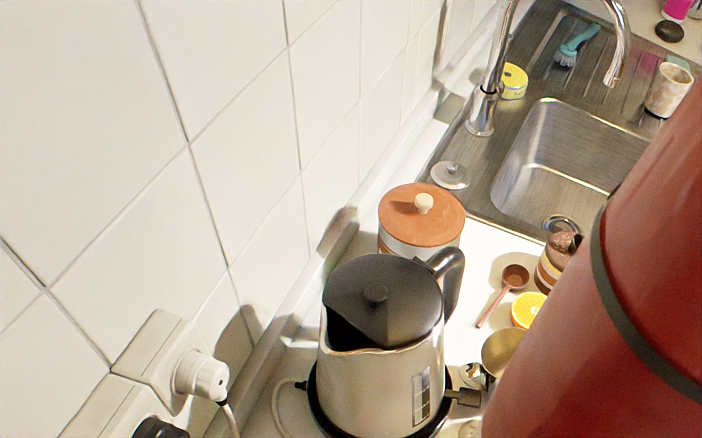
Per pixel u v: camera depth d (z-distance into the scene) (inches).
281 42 17.66
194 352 17.00
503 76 41.31
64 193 11.67
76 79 11.00
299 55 19.10
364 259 21.86
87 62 11.10
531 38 46.96
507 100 42.04
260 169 19.67
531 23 48.04
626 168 48.92
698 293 5.47
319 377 24.17
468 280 33.68
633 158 48.01
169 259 16.25
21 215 10.88
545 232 37.50
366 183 31.50
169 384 16.35
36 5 9.78
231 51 15.38
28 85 10.13
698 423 6.71
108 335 14.65
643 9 57.15
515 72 42.05
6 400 12.02
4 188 10.36
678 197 5.34
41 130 10.67
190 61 13.93
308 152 23.05
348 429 25.56
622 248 6.12
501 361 31.63
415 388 23.93
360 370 21.66
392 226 27.60
